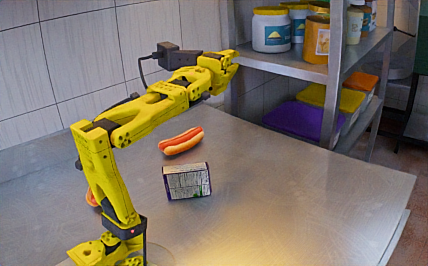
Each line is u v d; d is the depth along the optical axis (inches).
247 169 23.09
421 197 46.42
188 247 14.88
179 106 14.79
